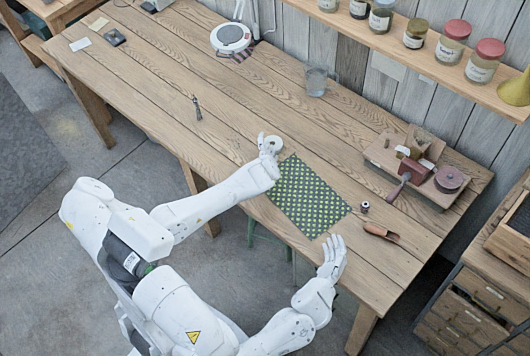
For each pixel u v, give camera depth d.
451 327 1.713
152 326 1.149
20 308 2.345
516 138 1.546
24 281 2.421
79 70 2.108
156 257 0.946
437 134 1.792
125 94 2.011
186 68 2.071
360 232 1.598
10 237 2.564
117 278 0.984
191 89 2.002
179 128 1.892
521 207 1.341
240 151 1.812
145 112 1.949
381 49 1.458
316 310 1.258
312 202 1.668
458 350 1.871
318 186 1.701
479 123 1.613
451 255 2.287
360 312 1.627
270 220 1.644
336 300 1.994
